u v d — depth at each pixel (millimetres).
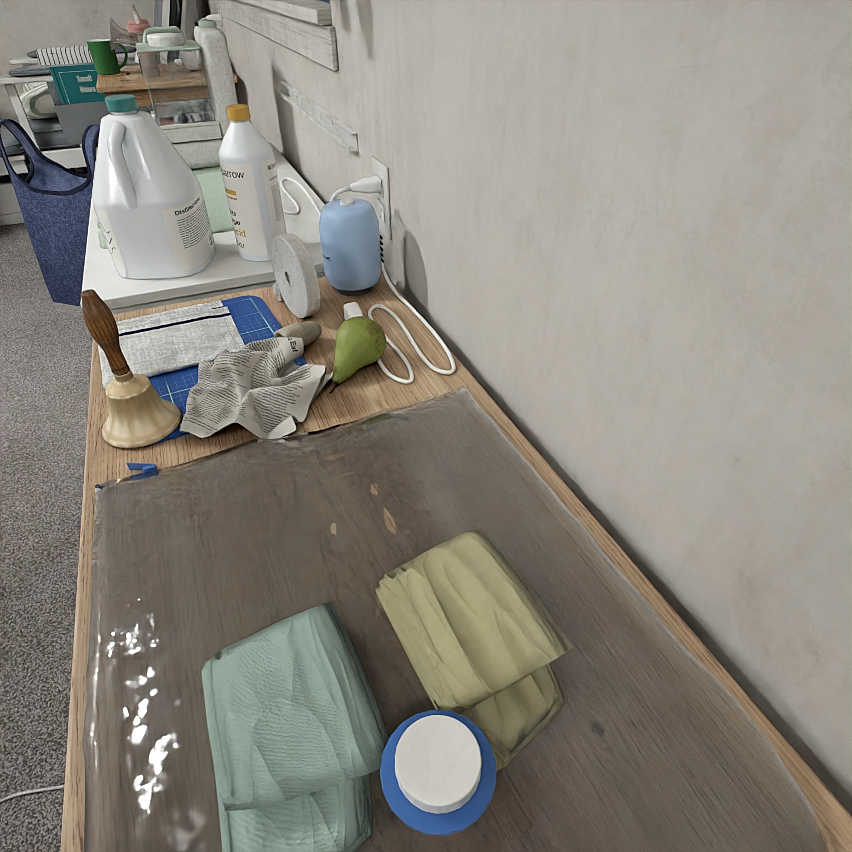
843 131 283
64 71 2192
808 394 334
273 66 1493
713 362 393
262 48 1568
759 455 377
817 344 322
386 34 769
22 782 845
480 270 684
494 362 711
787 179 315
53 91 2234
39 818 809
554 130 491
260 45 1583
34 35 2673
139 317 836
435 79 670
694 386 415
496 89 557
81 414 1532
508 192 583
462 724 346
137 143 855
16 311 1992
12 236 2541
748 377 370
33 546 1187
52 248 1903
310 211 1200
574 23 437
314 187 1398
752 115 324
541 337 594
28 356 1762
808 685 386
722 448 405
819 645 370
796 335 332
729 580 430
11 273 2237
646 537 512
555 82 474
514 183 569
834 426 325
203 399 664
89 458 607
